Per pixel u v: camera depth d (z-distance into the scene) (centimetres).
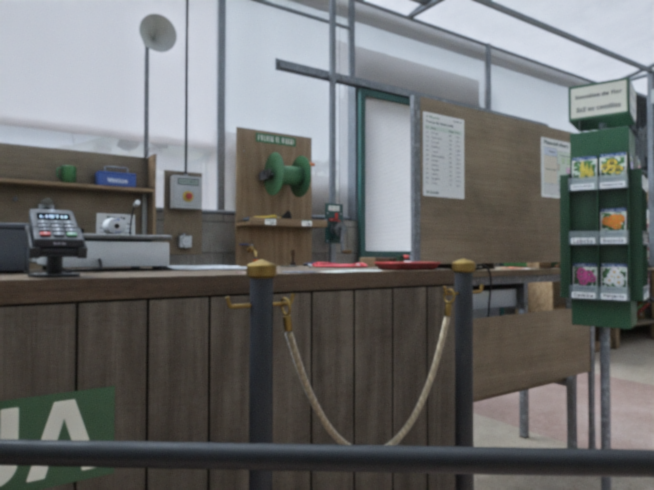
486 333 197.6
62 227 98.9
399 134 416.2
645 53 555.5
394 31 434.0
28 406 87.1
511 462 37.1
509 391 220.7
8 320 85.8
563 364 225.8
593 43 512.5
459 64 478.2
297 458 37.7
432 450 37.8
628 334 603.9
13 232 113.1
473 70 489.0
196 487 103.2
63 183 269.2
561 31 480.3
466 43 484.1
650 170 579.4
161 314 99.9
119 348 95.5
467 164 193.2
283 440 114.4
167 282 100.5
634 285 164.0
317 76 376.2
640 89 647.9
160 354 99.7
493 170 201.6
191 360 103.1
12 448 38.8
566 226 176.2
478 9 445.7
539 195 218.1
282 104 372.2
